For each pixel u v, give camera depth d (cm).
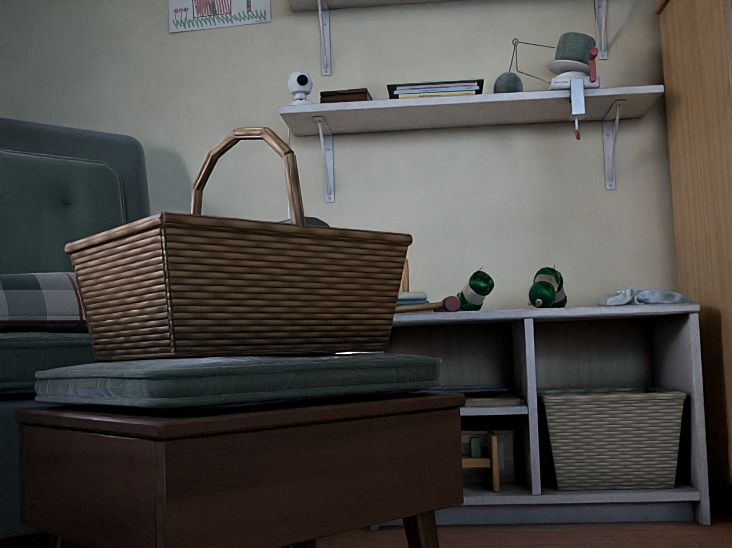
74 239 179.9
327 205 217.6
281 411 86.3
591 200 211.5
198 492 79.1
